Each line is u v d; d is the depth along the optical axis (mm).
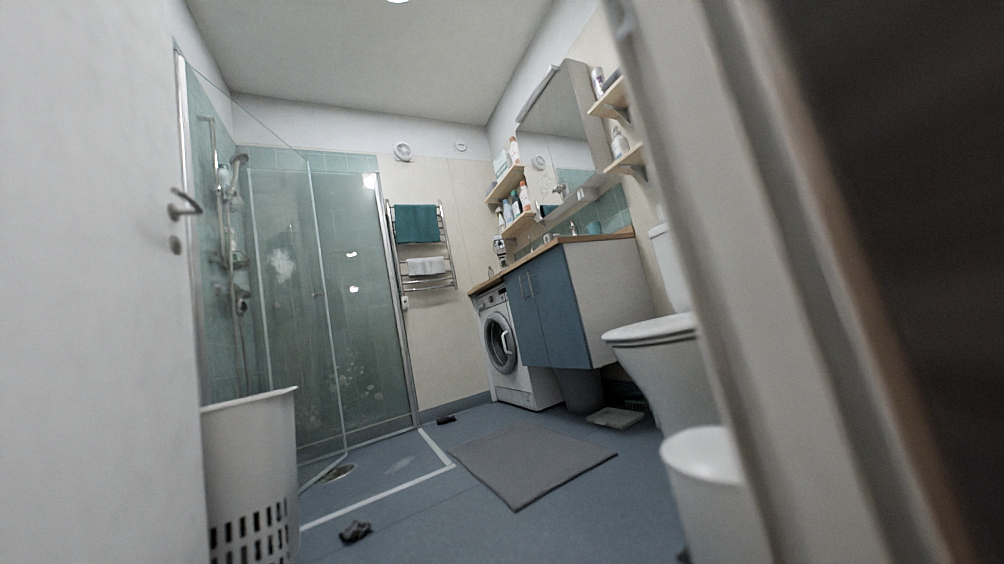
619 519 771
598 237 1434
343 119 2293
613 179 1634
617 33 402
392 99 2341
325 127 2223
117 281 554
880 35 112
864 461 278
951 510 246
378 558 817
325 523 1058
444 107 2532
